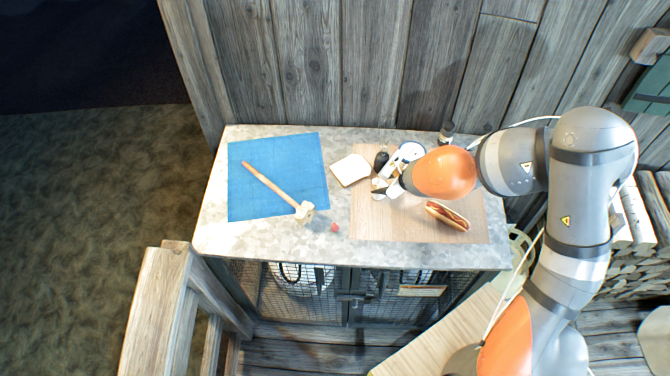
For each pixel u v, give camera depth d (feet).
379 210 3.820
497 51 3.360
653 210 3.886
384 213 3.799
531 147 2.109
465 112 4.105
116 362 5.503
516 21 3.034
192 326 3.649
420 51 3.492
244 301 5.022
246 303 5.096
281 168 4.128
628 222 3.918
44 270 6.419
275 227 3.739
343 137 4.360
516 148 2.141
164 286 3.029
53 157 8.140
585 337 5.504
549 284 1.848
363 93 4.016
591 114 1.591
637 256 3.985
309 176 4.064
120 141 8.301
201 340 5.815
